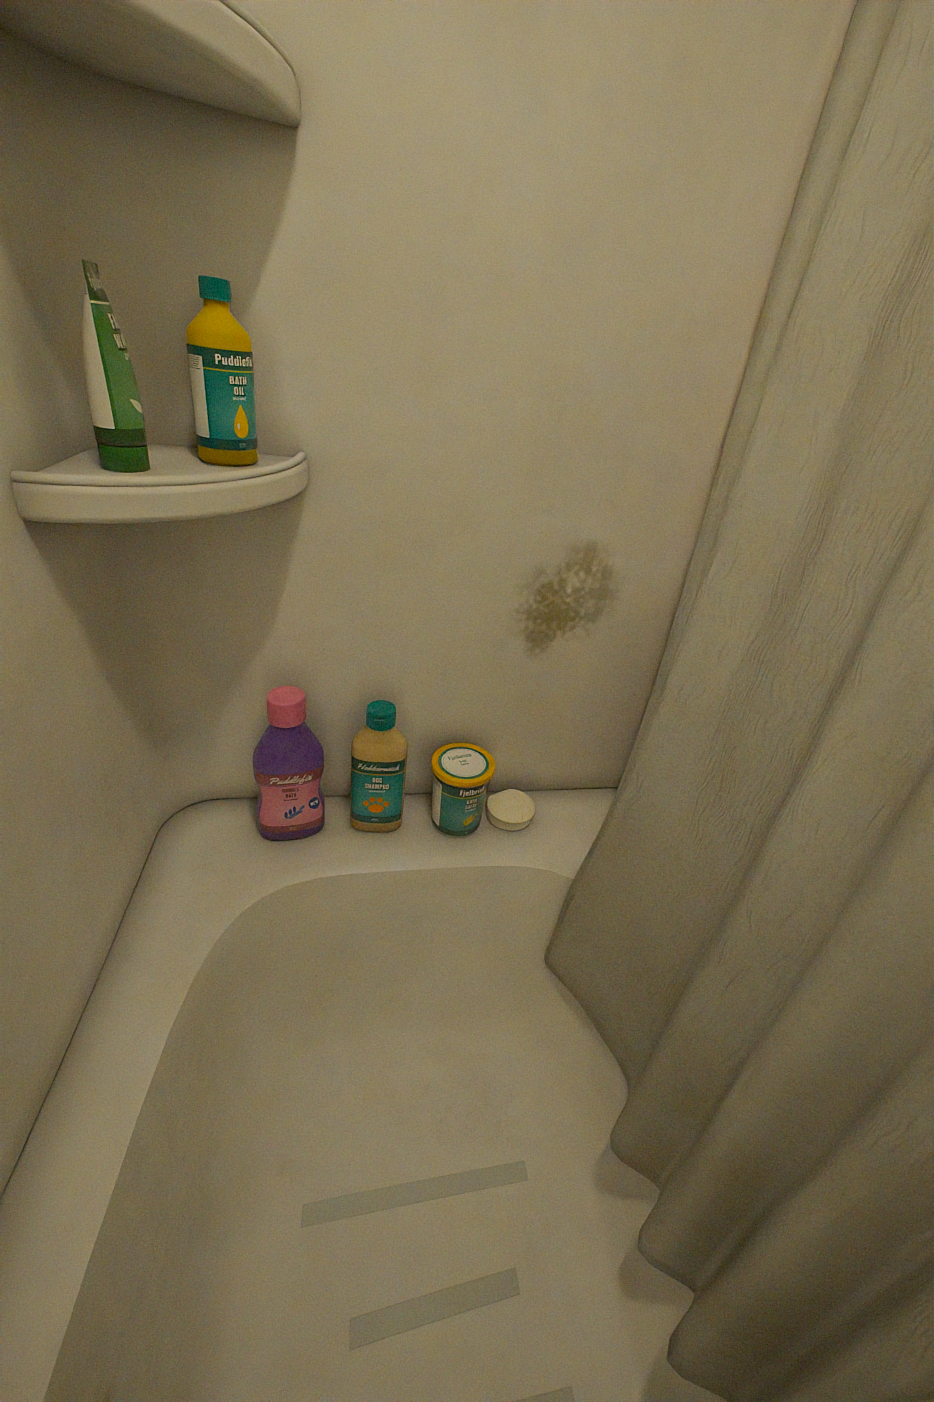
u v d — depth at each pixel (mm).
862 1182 426
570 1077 910
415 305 640
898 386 493
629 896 806
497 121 579
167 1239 624
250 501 586
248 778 905
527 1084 923
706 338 715
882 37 563
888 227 517
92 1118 550
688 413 757
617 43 569
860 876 487
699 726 717
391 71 548
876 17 568
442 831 913
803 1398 457
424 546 778
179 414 648
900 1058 443
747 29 584
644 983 774
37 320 506
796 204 634
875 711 468
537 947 937
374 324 642
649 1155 700
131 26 410
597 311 678
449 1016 954
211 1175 729
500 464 744
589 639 900
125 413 516
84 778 606
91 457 567
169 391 636
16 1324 447
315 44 531
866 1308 453
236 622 779
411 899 873
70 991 591
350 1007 914
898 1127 401
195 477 535
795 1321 505
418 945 909
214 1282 693
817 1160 489
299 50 531
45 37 461
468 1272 738
